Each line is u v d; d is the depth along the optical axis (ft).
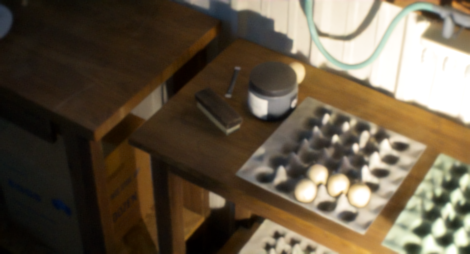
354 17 6.572
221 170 6.135
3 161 7.985
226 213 8.985
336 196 5.857
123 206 8.405
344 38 6.756
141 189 8.597
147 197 8.771
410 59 6.440
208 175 6.099
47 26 7.200
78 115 6.391
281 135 6.288
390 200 5.941
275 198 5.945
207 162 6.191
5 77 6.707
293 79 6.408
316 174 5.863
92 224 7.236
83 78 6.704
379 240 5.679
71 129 6.421
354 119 6.423
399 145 6.300
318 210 5.769
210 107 6.427
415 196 5.862
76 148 6.678
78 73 6.748
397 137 6.288
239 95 6.727
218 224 9.167
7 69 6.779
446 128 6.480
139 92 6.601
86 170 6.783
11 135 7.983
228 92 6.721
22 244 8.522
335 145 6.208
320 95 6.738
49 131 6.761
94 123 6.329
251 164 6.079
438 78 6.459
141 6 7.416
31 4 7.437
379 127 6.363
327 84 6.836
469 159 6.240
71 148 6.719
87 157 6.663
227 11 7.297
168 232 7.041
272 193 5.979
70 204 7.756
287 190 5.984
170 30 7.166
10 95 6.638
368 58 6.292
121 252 8.477
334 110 6.493
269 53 7.115
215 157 6.229
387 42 6.549
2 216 8.787
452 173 6.105
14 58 6.882
